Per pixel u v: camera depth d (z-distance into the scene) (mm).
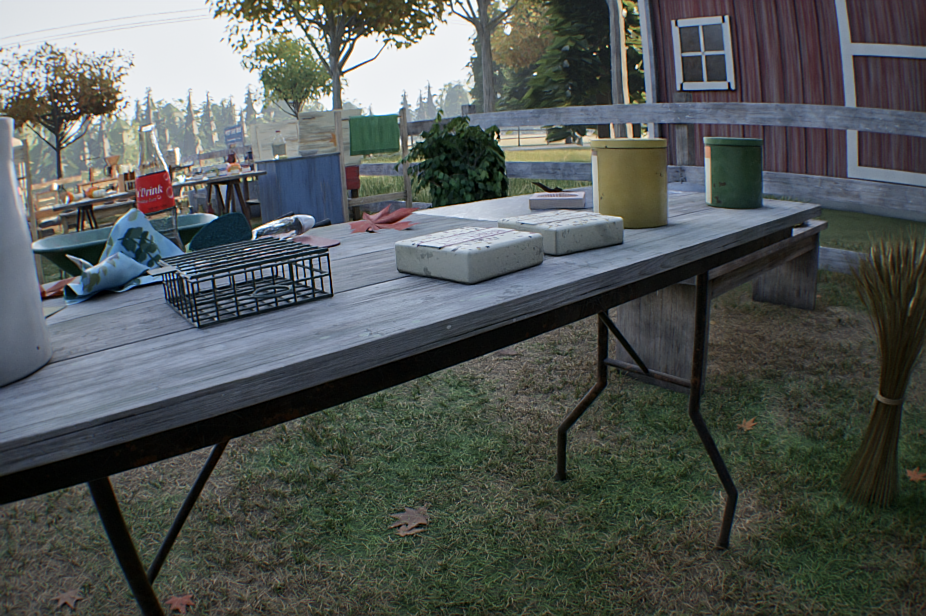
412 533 1357
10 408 332
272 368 404
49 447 305
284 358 422
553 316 638
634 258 671
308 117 5780
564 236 700
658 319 2022
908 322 1057
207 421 417
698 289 1129
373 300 563
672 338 1990
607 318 1139
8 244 373
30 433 298
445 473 1622
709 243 760
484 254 600
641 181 847
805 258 2685
